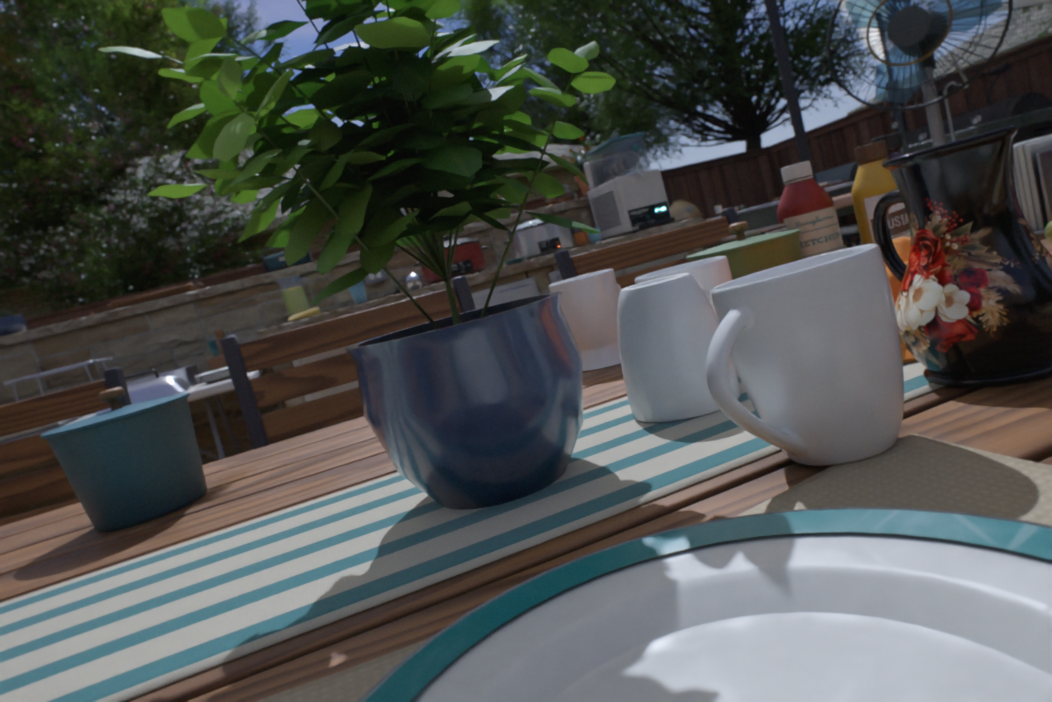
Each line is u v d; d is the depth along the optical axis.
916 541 0.222
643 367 0.504
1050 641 0.173
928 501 0.278
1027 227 0.392
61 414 1.338
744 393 0.528
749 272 0.739
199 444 3.532
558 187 0.463
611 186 3.767
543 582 0.256
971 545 0.212
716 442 0.428
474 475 0.399
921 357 0.425
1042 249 0.389
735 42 11.682
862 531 0.235
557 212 4.089
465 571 0.334
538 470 0.414
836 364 0.319
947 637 0.191
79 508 0.781
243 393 1.287
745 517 0.265
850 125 9.278
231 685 0.282
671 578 0.244
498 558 0.339
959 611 0.193
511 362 0.387
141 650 0.337
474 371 0.382
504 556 0.340
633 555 0.261
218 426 3.566
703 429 0.463
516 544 0.350
